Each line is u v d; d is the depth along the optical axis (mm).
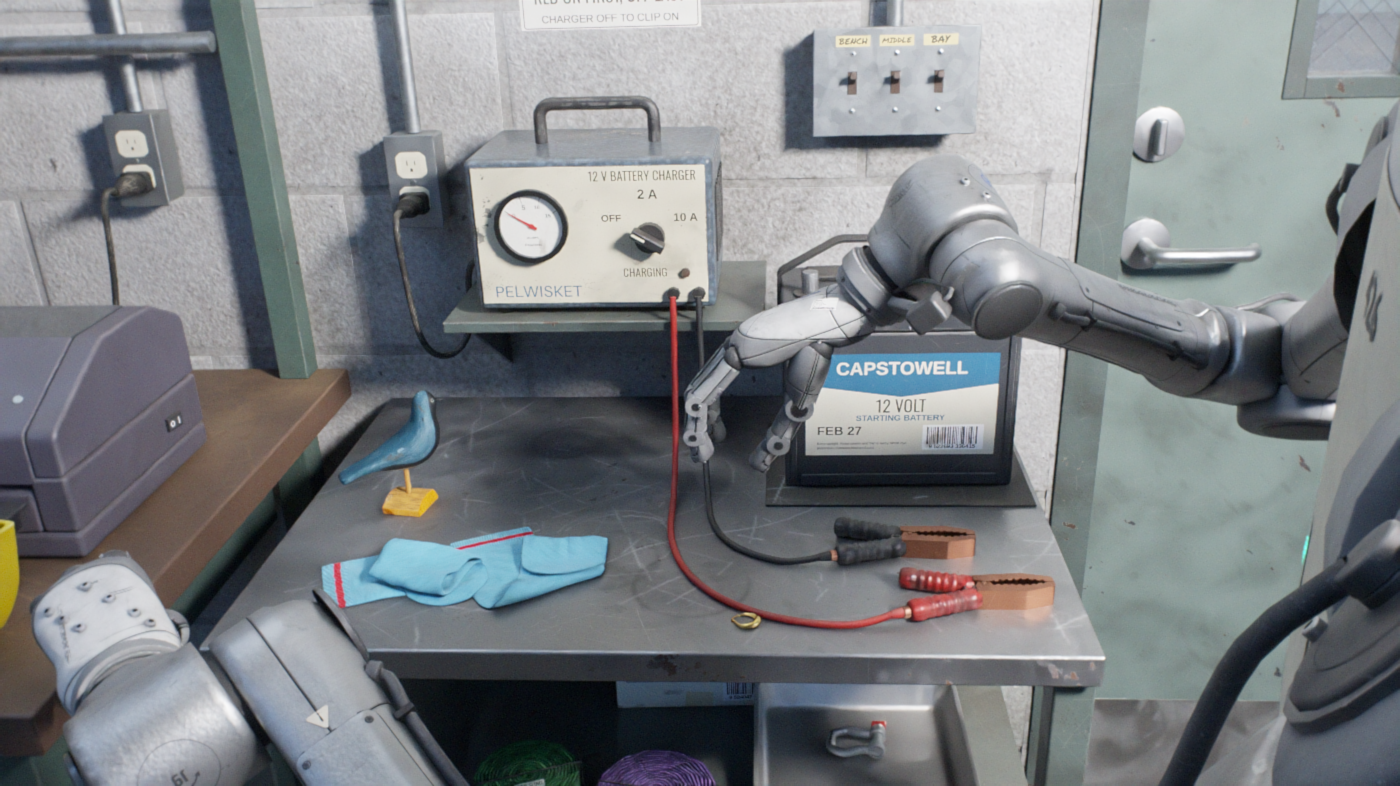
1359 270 573
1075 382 1425
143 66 1346
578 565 1071
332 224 1409
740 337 887
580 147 1208
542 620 1011
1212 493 1650
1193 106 1444
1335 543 277
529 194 1160
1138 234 1503
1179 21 1406
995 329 784
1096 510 1671
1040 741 1023
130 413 1113
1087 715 979
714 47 1301
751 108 1325
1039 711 1620
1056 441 1465
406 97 1311
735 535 1135
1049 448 1469
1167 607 1728
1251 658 227
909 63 1247
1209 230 1503
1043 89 1298
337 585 1068
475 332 1221
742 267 1367
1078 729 986
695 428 911
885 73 1253
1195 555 1691
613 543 1128
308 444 1344
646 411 1414
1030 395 1443
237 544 1347
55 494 1018
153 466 1157
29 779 908
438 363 1473
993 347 1146
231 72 1293
